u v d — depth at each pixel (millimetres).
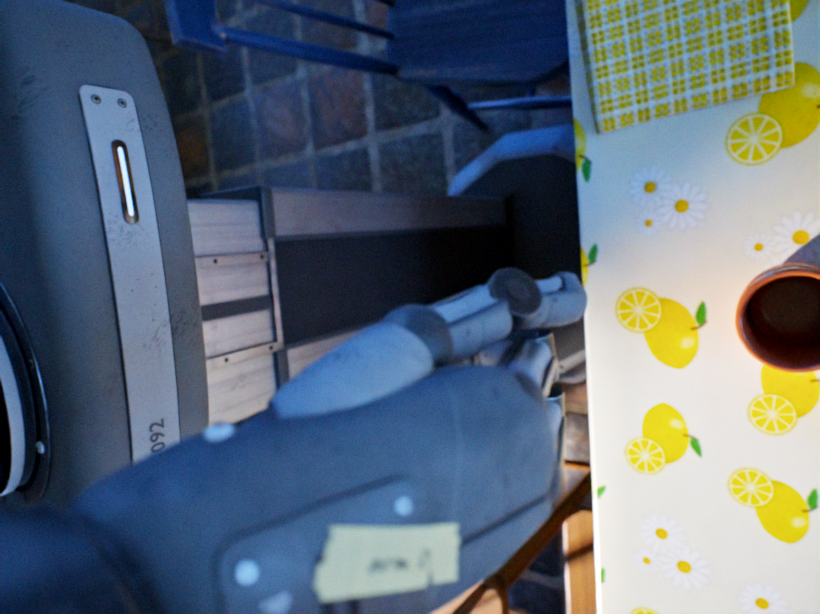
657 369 523
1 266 265
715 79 452
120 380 261
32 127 233
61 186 238
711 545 517
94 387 251
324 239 663
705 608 529
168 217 280
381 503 100
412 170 1535
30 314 253
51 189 236
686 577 535
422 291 851
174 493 88
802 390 457
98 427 255
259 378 591
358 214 716
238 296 565
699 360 500
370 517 98
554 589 1478
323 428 106
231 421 561
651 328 520
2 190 251
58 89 241
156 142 277
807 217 437
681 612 543
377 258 752
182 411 292
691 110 468
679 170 486
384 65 964
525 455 121
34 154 234
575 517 1069
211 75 1961
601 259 537
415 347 131
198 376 299
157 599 78
